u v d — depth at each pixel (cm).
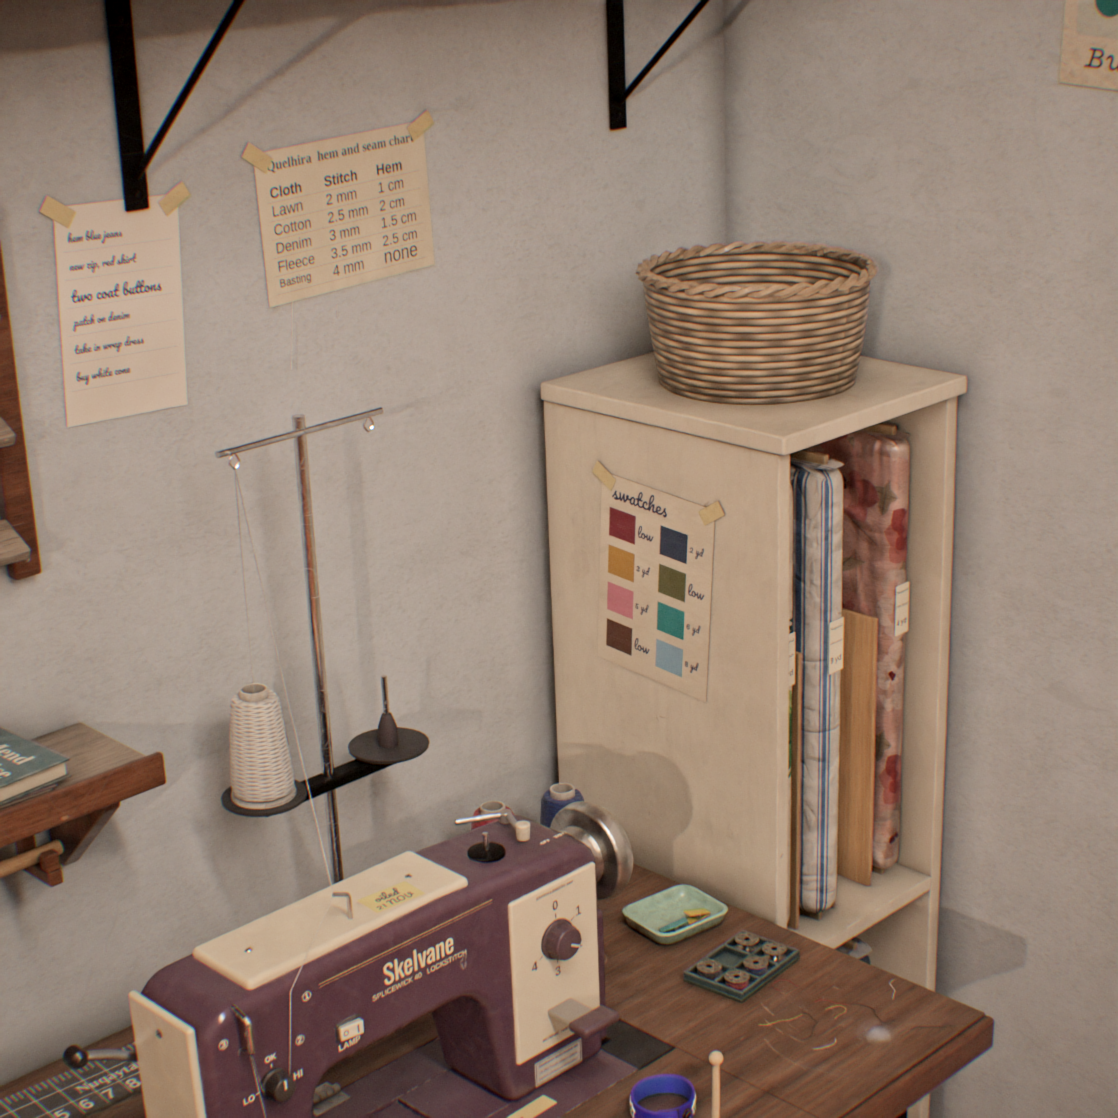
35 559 177.5
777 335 202.0
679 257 219.6
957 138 209.6
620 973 203.5
